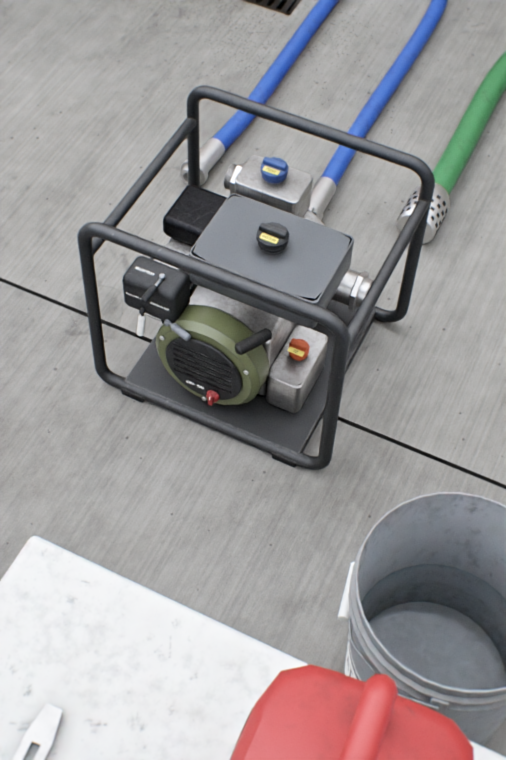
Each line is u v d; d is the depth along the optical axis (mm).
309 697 852
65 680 1031
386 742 832
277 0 2937
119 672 1038
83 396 2138
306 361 2056
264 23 2871
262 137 2606
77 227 2410
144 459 2056
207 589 1902
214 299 2034
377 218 2457
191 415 2092
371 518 1997
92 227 1808
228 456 2066
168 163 2542
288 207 2021
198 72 2743
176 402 2103
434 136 2628
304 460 2035
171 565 1927
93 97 2673
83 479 2026
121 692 1026
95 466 2044
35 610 1072
